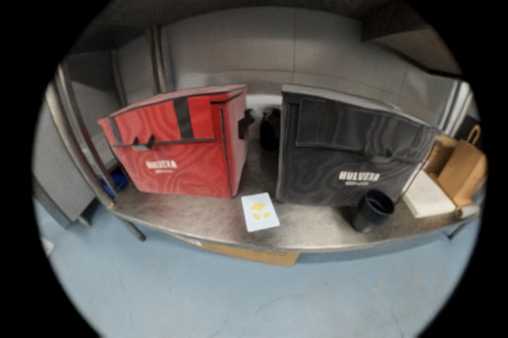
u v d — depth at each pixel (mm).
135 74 533
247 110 418
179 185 371
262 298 357
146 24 309
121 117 230
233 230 314
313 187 325
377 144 221
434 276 259
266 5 341
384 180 282
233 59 513
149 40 405
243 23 409
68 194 333
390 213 238
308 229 314
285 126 244
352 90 530
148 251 447
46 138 201
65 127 157
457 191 269
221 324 283
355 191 317
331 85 536
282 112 252
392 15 154
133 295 292
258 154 587
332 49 436
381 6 169
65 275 207
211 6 319
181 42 455
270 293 370
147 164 326
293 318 299
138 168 336
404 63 373
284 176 326
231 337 252
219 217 343
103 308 205
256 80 566
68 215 320
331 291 355
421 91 420
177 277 388
